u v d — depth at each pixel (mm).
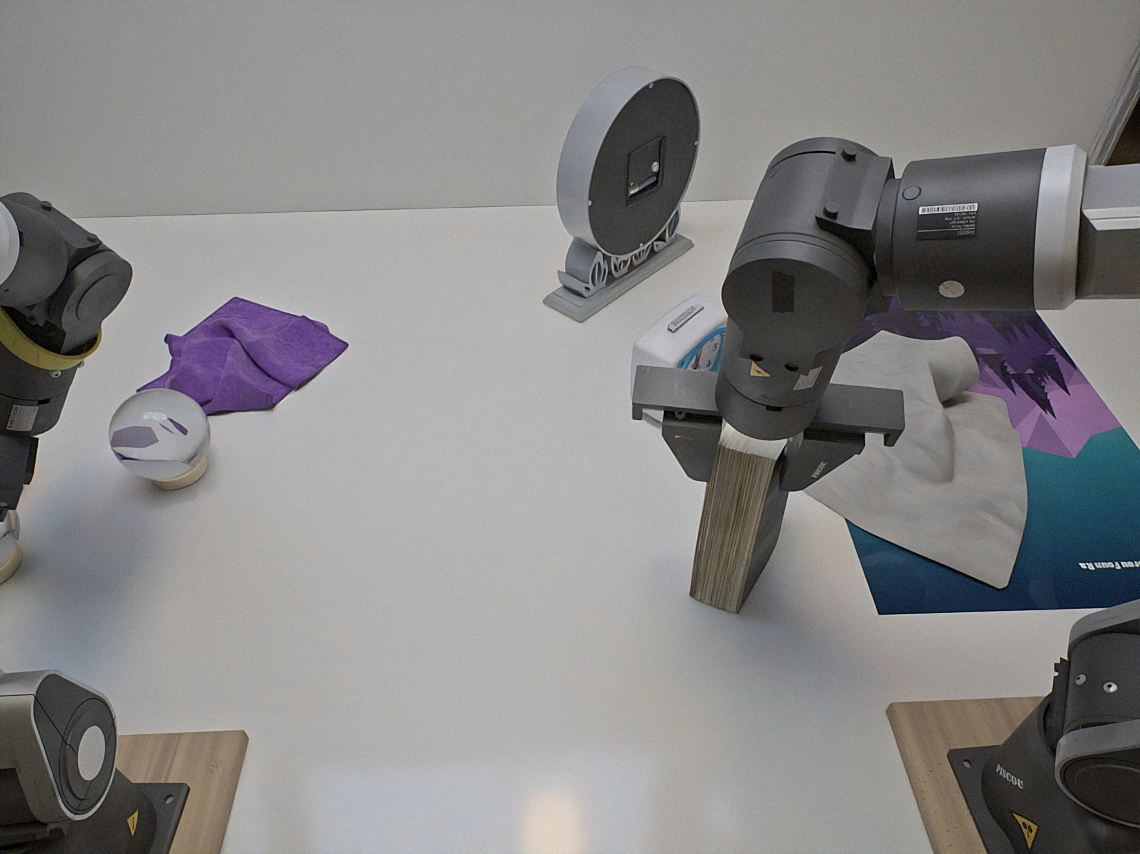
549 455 744
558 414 784
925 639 604
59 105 958
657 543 670
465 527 684
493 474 727
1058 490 708
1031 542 668
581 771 535
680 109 841
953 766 519
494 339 869
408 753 545
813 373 378
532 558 660
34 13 886
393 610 625
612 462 737
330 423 777
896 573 647
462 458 742
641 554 662
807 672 585
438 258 985
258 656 598
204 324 889
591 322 890
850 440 446
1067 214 263
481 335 874
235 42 916
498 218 1053
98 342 532
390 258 986
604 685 579
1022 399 794
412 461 740
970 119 1016
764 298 324
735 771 534
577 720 560
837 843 502
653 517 690
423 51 931
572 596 633
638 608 625
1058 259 268
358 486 718
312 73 944
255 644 605
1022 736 466
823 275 301
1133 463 731
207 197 1048
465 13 904
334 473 730
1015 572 646
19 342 493
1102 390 803
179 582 646
